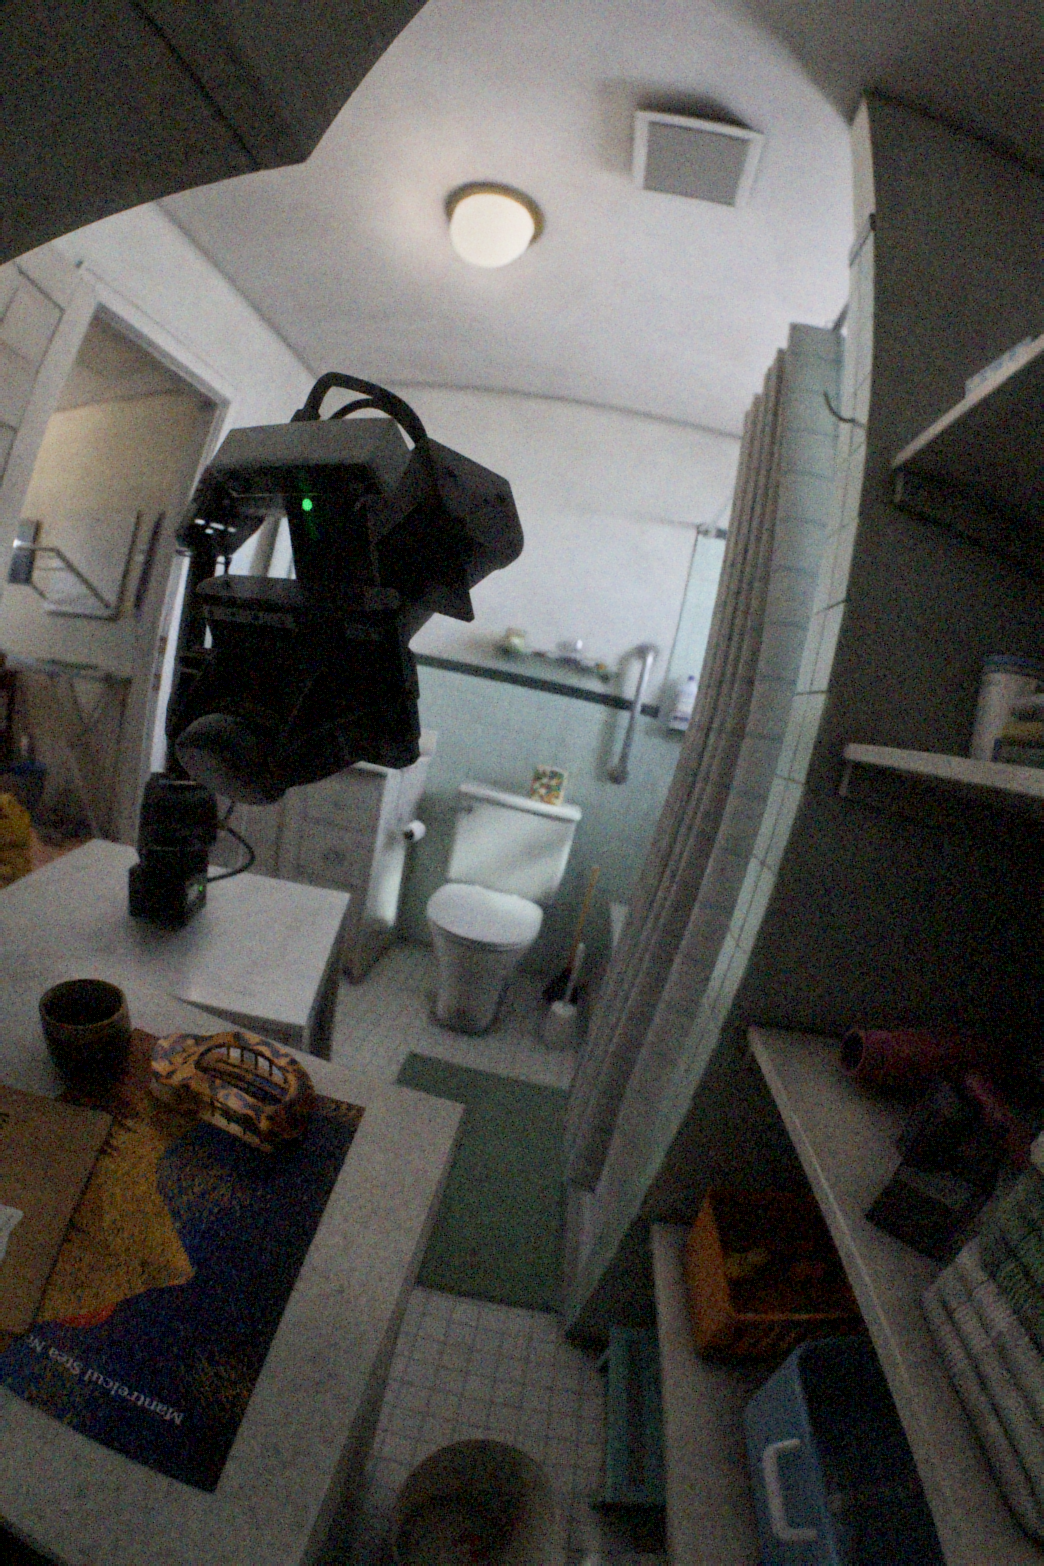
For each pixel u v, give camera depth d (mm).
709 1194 621
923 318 478
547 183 867
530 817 2065
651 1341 683
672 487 2033
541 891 2106
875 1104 480
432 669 2240
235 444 201
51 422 2265
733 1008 643
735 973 659
